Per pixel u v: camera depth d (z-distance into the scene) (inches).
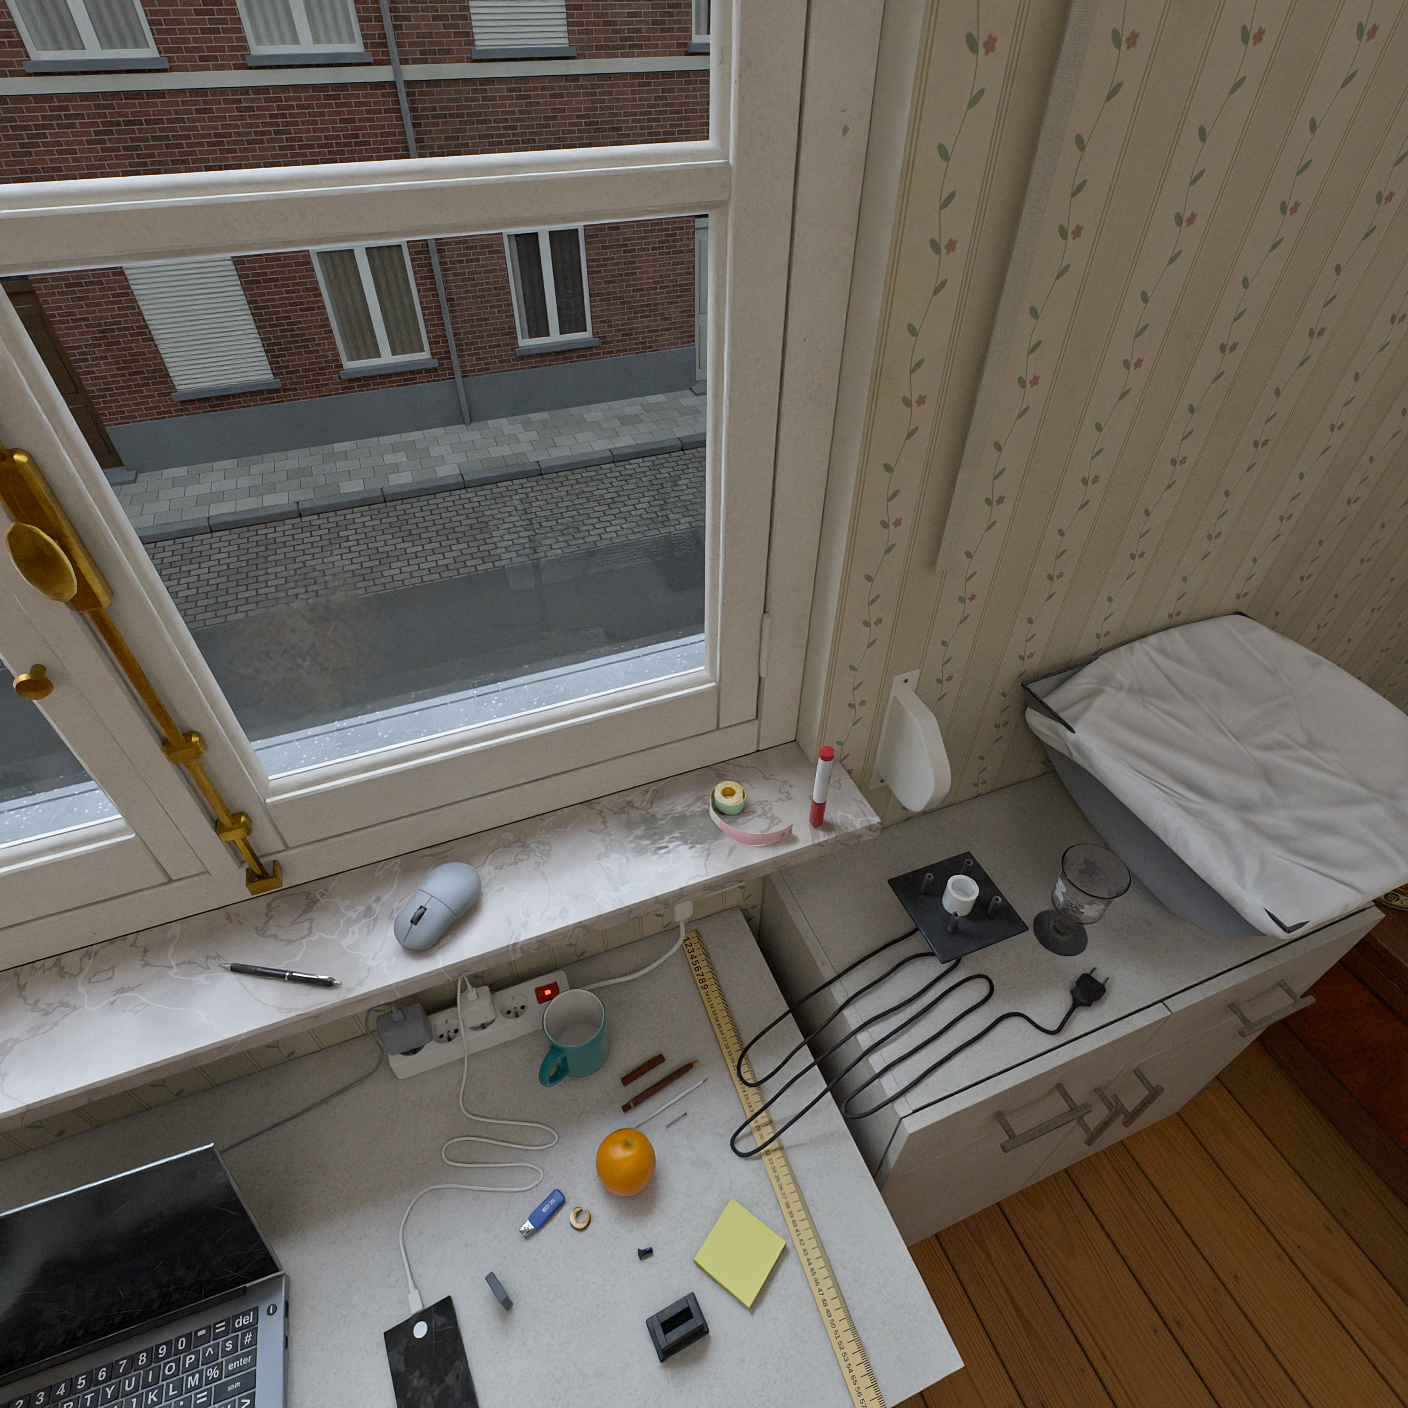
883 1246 36.76
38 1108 30.56
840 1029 42.50
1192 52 25.79
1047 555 39.20
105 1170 38.75
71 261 20.82
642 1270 36.02
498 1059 42.73
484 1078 42.02
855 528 33.47
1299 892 33.86
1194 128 27.53
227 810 32.44
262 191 21.30
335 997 33.56
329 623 30.57
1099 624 44.70
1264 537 45.25
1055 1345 57.39
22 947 33.84
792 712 42.80
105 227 20.36
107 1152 39.32
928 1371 33.56
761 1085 41.87
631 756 40.43
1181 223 29.80
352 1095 41.35
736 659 38.77
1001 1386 55.73
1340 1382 56.04
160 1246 32.54
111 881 33.46
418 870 38.15
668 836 39.71
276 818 34.56
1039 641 43.61
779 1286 35.64
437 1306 34.74
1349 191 31.75
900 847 49.05
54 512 23.31
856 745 43.49
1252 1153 66.60
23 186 19.89
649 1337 34.30
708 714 40.55
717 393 29.99
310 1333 34.31
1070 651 45.36
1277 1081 70.83
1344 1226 62.86
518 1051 43.05
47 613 25.35
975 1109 39.10
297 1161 39.10
